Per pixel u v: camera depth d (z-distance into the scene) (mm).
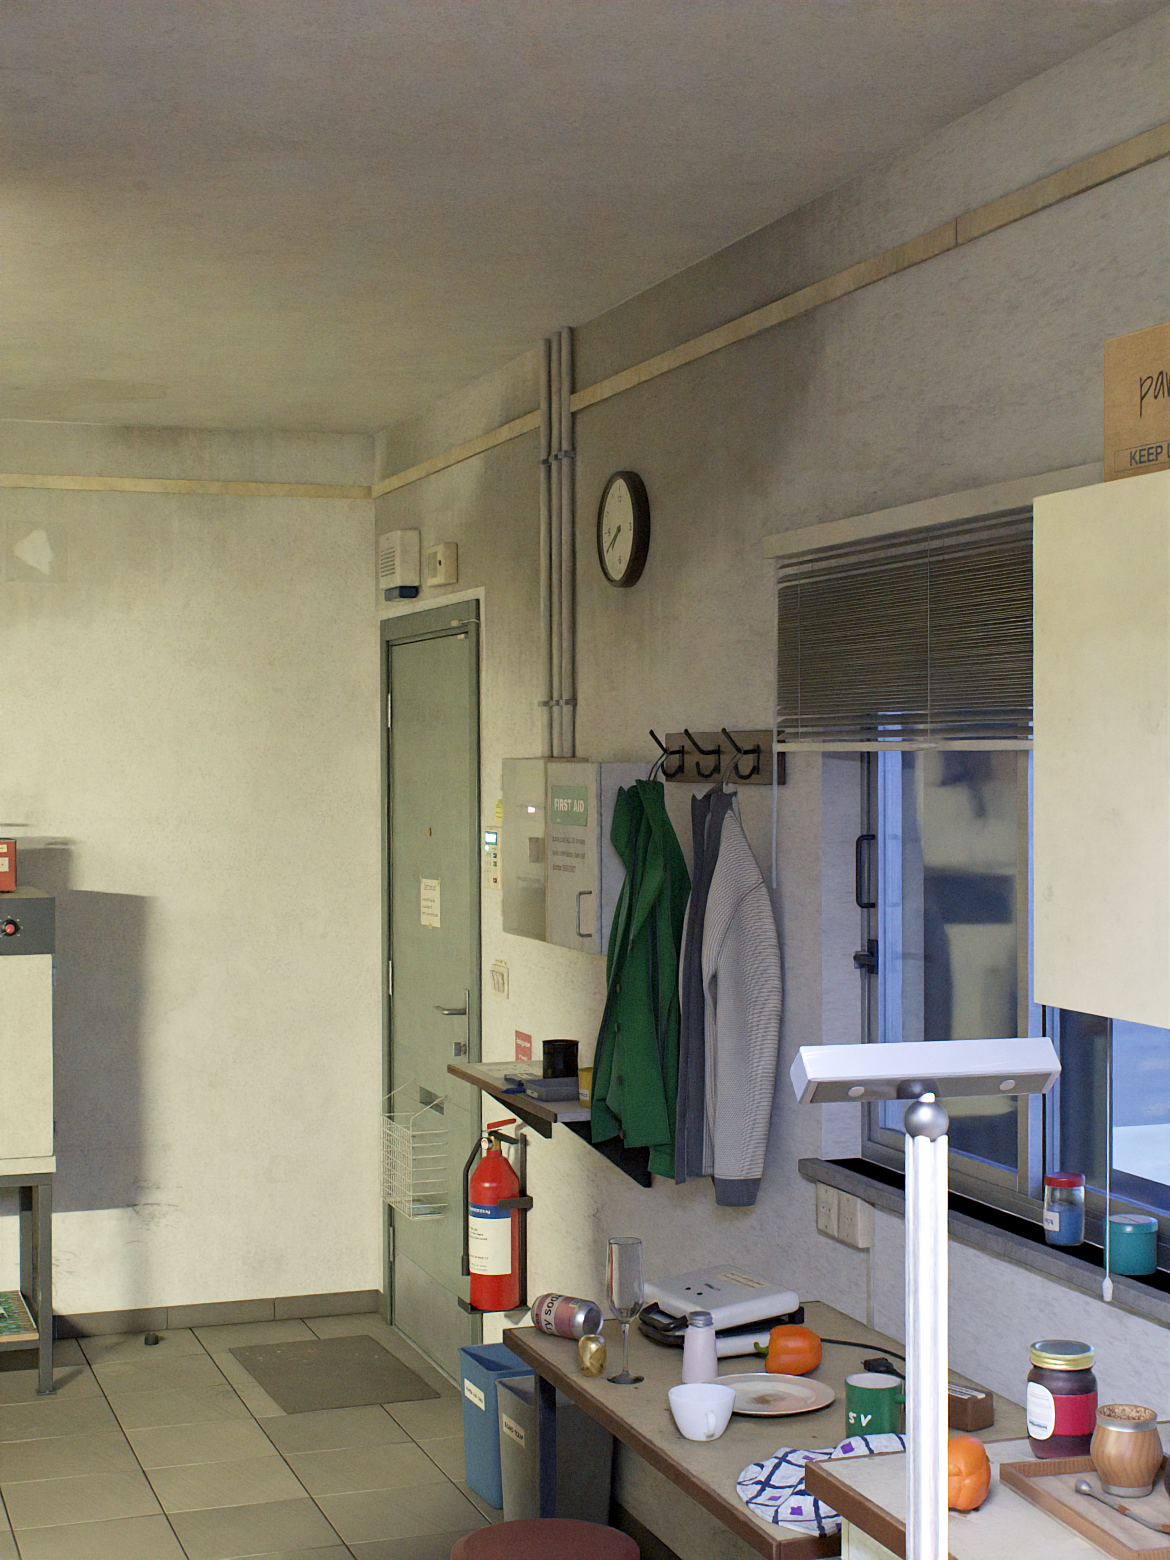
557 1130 5439
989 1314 3496
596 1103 4629
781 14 3055
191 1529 5100
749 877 4206
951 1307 3610
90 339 5421
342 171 3869
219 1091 6922
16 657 6713
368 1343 6682
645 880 4550
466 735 6135
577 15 3056
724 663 4457
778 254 4203
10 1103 6115
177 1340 6748
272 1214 6978
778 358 4207
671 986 4528
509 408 5754
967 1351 3562
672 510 4711
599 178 3922
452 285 4812
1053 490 3119
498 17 3063
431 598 6454
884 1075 1420
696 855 4236
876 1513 2477
